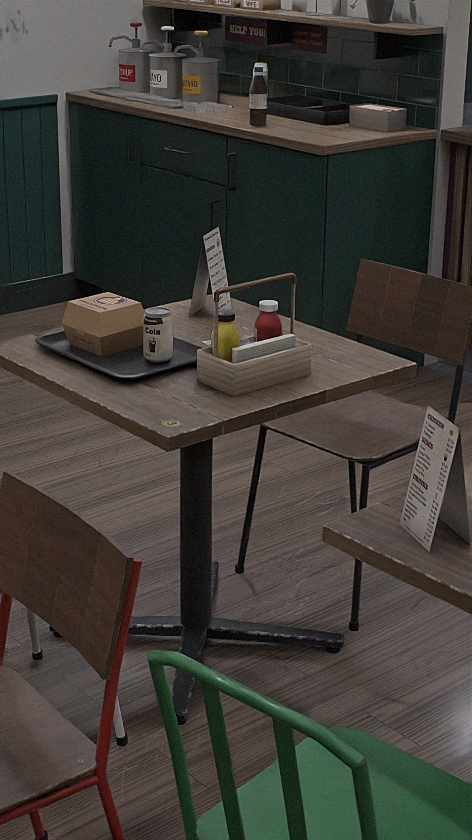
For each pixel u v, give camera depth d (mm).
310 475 4219
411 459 4347
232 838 1834
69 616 2121
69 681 3107
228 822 1820
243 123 4923
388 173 4761
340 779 2050
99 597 2041
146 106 5283
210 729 1733
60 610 2144
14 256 5715
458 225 4963
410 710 3012
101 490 4095
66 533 2136
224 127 4884
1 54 5399
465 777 2785
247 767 2809
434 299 3444
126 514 3940
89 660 2058
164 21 5866
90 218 5728
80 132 5634
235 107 5285
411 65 4860
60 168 5745
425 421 2142
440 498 2088
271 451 4395
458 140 4809
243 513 3956
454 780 2050
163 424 2599
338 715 2991
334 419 3448
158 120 5213
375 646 3267
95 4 5614
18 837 2591
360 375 2876
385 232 4843
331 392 2804
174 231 5287
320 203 4603
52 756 2096
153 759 2831
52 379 2830
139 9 5763
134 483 4146
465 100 5070
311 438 3327
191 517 3110
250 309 3319
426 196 4930
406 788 2031
